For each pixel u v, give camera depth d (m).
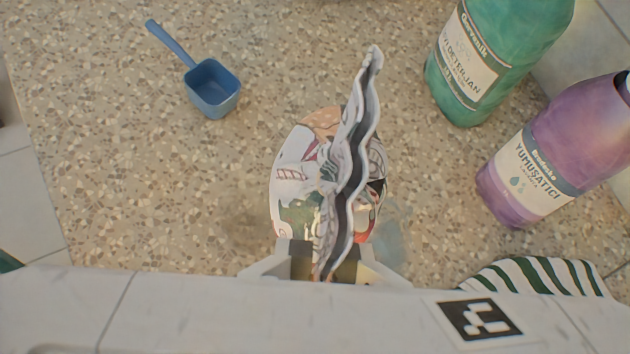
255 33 0.658
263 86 0.629
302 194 0.236
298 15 0.681
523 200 0.550
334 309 0.146
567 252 0.608
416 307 0.150
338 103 0.637
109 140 0.570
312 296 0.152
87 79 0.595
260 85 0.629
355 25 0.690
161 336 0.130
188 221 0.549
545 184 0.510
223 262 0.538
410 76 0.671
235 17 0.663
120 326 0.132
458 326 0.142
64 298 0.141
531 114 0.680
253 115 0.612
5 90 1.529
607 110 0.420
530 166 0.517
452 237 0.591
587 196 0.644
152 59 0.620
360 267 0.192
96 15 0.632
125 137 0.575
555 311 0.152
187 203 0.557
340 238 0.196
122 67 0.609
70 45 0.609
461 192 0.616
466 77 0.582
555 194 0.508
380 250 0.571
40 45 0.603
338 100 0.639
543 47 0.504
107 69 0.605
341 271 0.195
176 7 0.655
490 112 0.629
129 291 0.147
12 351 0.120
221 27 0.654
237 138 0.597
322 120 0.254
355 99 0.185
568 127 0.453
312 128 0.244
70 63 0.600
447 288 0.566
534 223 0.585
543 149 0.491
